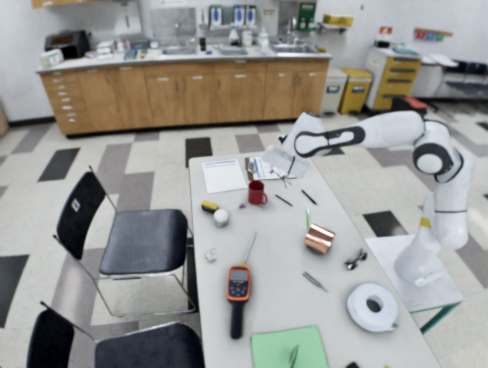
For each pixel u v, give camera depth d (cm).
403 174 283.6
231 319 88.4
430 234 100.6
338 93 365.4
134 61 268.6
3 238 195.8
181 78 293.3
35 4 233.4
